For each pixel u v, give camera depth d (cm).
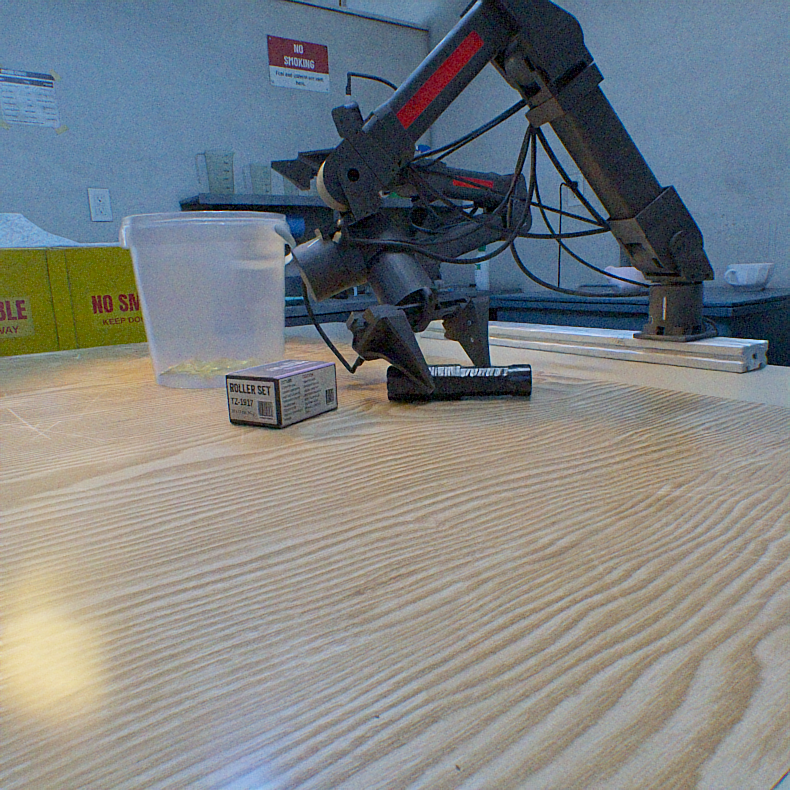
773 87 187.9
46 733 19.3
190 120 244.9
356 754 18.0
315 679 21.3
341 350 101.7
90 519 36.1
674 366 76.2
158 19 233.5
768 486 36.8
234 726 19.3
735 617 23.9
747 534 30.8
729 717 18.8
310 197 254.0
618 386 65.8
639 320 170.0
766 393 60.3
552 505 35.3
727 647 22.1
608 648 22.4
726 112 199.5
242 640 23.7
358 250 65.8
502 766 17.4
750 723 18.6
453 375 61.5
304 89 270.2
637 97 222.6
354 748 18.2
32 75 213.1
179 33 238.3
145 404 66.6
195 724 19.5
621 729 18.5
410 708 19.8
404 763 17.6
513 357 88.0
